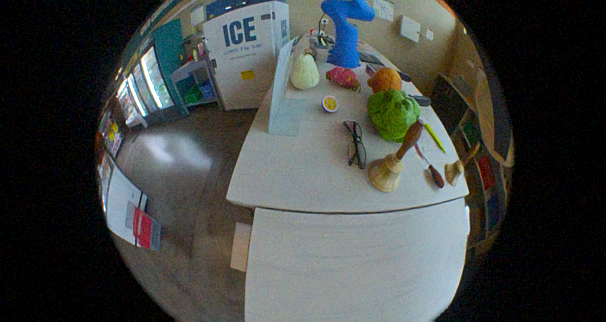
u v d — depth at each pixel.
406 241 0.204
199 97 1.817
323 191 0.280
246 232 0.235
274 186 0.286
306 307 0.145
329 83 0.516
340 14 0.400
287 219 0.249
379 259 0.193
